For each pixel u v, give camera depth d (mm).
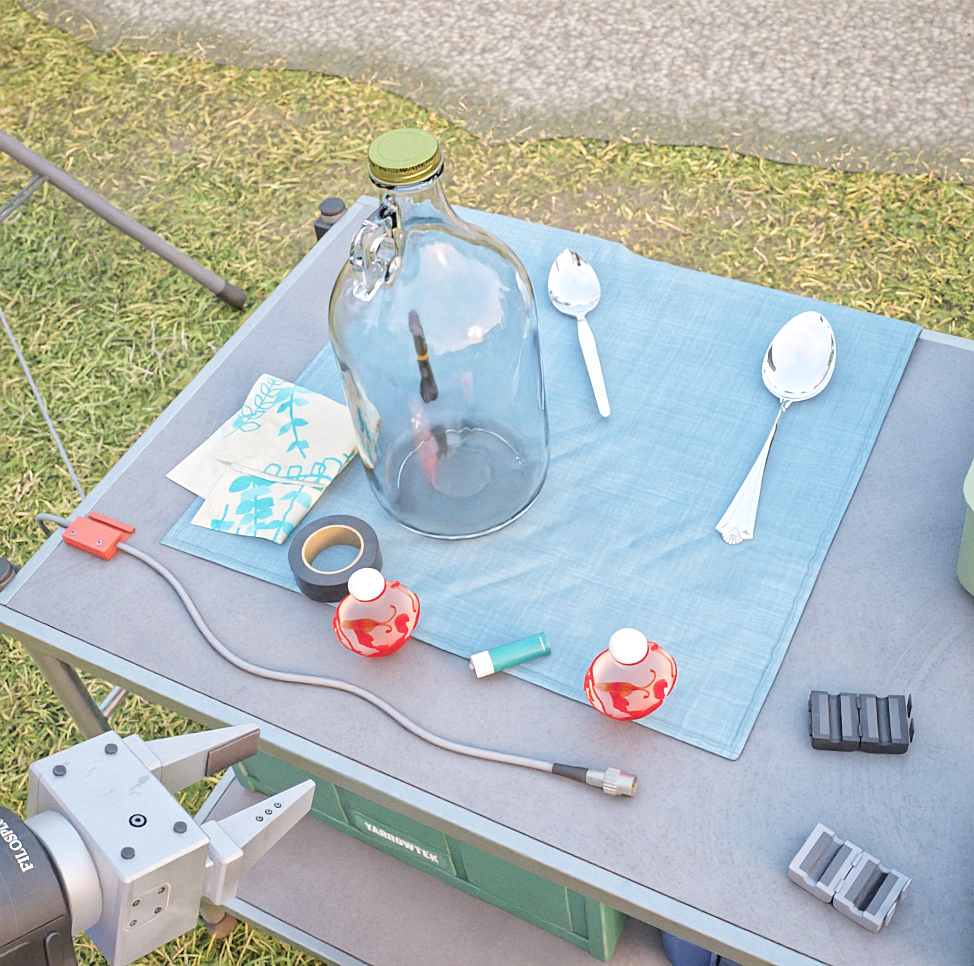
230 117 2367
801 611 785
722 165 2119
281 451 914
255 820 606
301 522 876
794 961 644
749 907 666
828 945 648
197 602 840
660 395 923
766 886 673
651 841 696
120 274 2072
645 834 699
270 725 771
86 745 595
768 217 2014
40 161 1778
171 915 574
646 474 873
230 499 894
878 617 779
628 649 697
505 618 804
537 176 2150
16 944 511
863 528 826
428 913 1097
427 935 1084
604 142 2198
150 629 829
